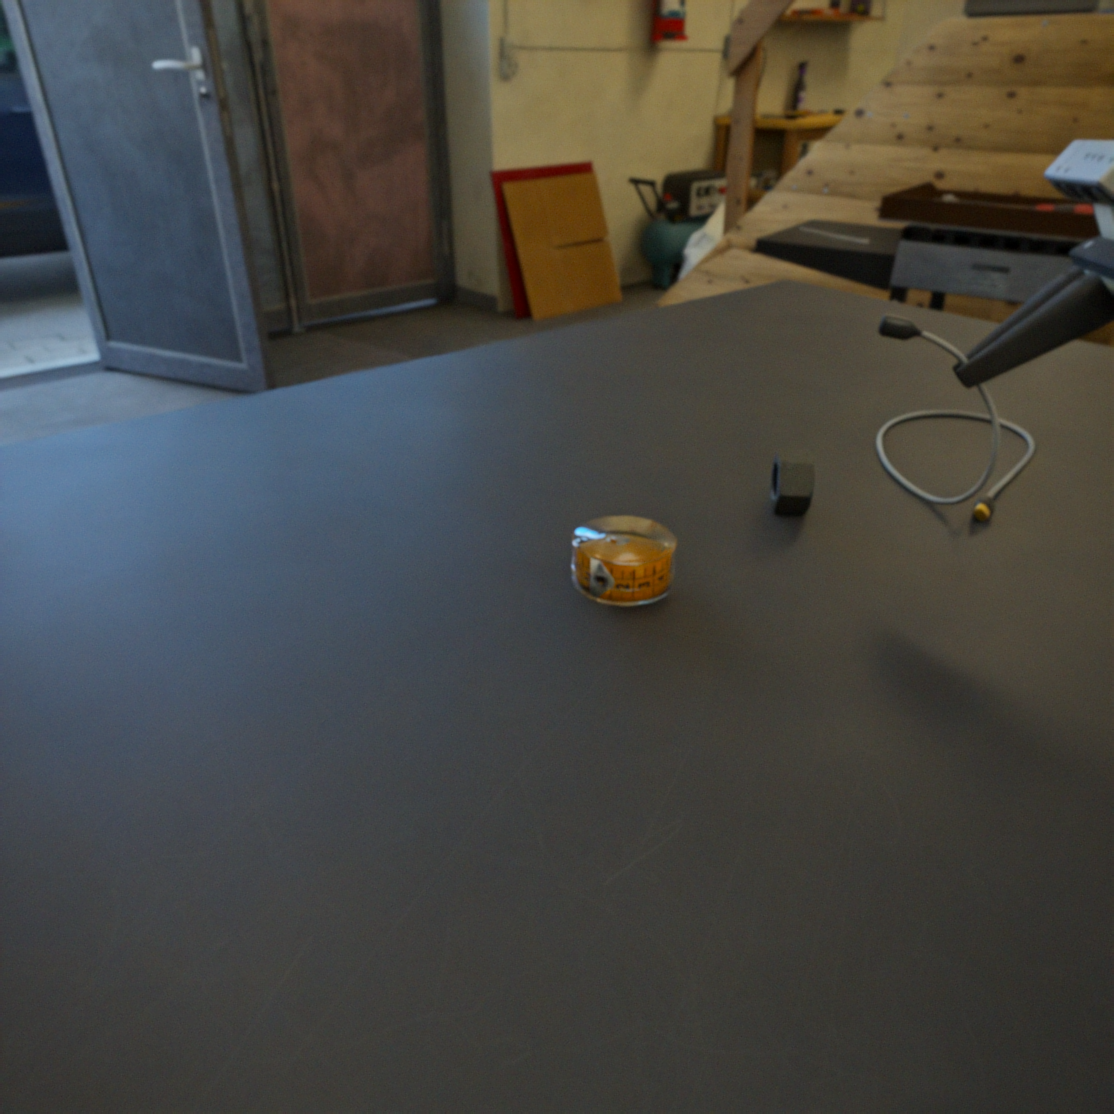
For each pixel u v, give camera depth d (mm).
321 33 3840
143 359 3566
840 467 706
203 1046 296
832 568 568
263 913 341
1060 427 781
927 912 343
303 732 430
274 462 709
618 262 4988
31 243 4429
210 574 558
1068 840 375
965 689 461
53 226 4444
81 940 331
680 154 5004
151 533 604
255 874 356
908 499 656
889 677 470
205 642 494
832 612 524
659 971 320
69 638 497
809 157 2576
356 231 4268
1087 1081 289
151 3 2859
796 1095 283
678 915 340
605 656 484
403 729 432
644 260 5120
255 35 3606
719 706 448
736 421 793
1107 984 318
